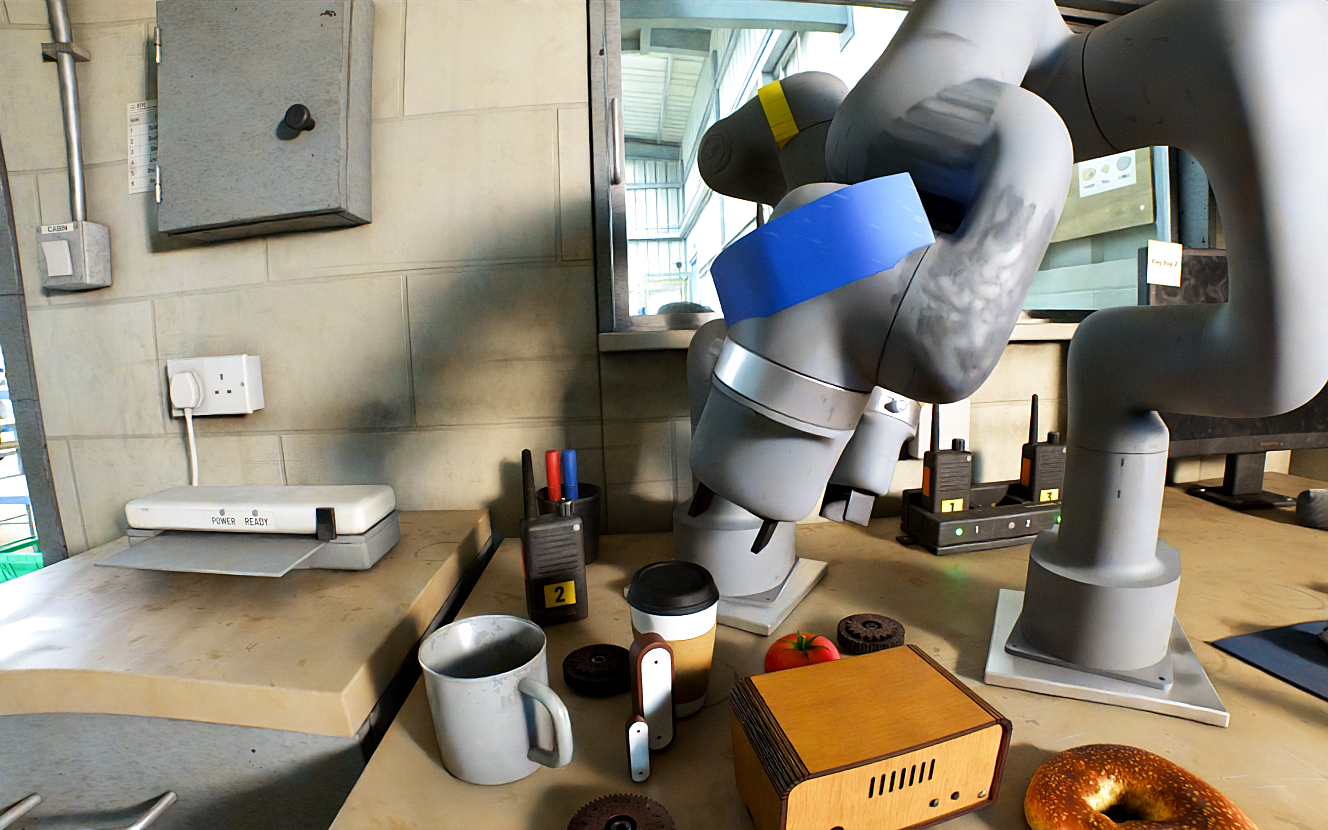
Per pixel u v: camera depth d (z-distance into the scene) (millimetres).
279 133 657
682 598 375
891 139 254
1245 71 217
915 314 217
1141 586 352
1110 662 362
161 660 371
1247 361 277
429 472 811
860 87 269
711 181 540
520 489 820
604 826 272
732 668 460
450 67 747
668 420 817
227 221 667
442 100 752
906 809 257
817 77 447
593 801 313
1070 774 264
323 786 378
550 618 541
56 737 366
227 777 375
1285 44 211
